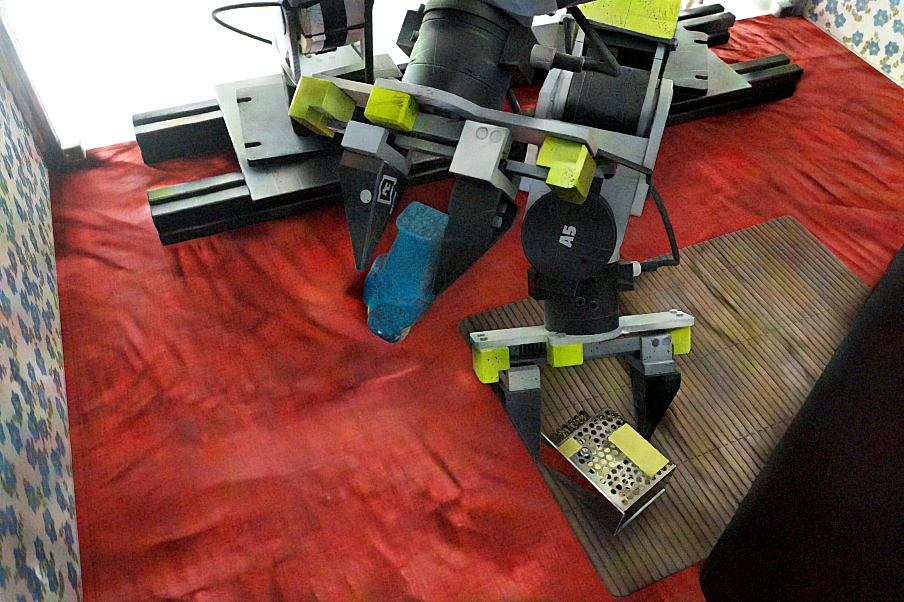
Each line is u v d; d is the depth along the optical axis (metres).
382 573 0.516
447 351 0.646
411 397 0.613
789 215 0.776
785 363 0.642
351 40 0.691
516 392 0.523
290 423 0.594
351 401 0.609
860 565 0.346
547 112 0.477
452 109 0.373
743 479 0.568
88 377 0.617
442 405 0.609
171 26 2.621
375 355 0.641
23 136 0.718
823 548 0.371
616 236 0.438
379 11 2.733
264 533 0.533
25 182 0.673
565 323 0.523
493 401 0.613
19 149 0.686
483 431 0.594
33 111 0.749
